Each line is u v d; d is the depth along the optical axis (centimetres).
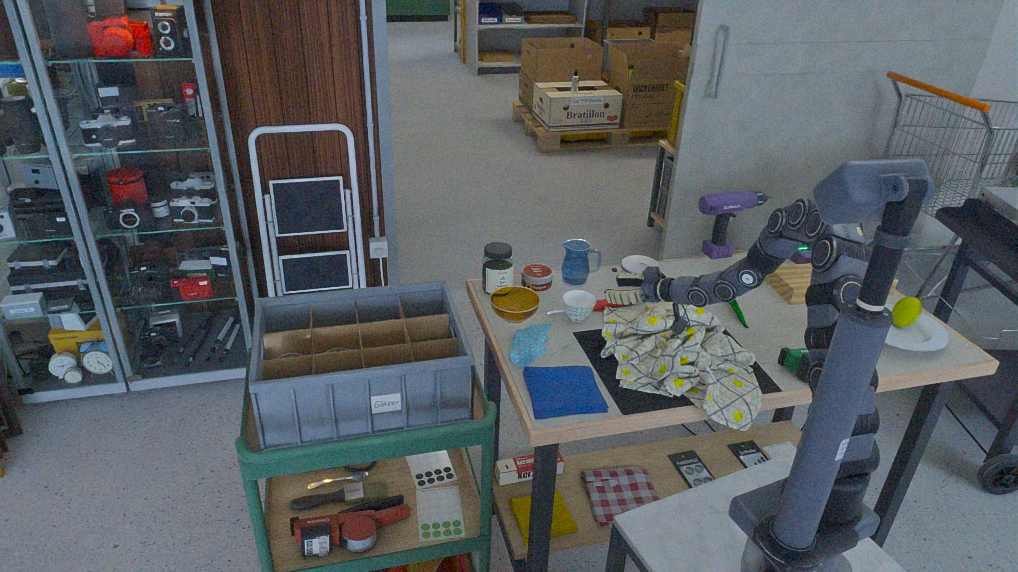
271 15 253.5
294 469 130.0
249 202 284.7
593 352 157.4
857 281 95.5
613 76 522.1
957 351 163.0
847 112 327.5
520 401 142.1
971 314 333.0
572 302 170.0
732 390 146.7
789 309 176.5
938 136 348.0
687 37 719.7
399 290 154.3
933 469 243.1
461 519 159.3
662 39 714.5
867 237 368.9
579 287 182.3
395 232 307.1
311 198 282.7
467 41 710.3
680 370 144.7
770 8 292.6
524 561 182.0
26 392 247.1
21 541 204.6
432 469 172.3
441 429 125.8
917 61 322.6
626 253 374.7
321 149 281.6
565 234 391.9
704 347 153.5
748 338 164.6
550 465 146.6
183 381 261.8
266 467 128.2
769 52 301.4
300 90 268.6
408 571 176.9
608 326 157.3
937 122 343.6
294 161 281.2
